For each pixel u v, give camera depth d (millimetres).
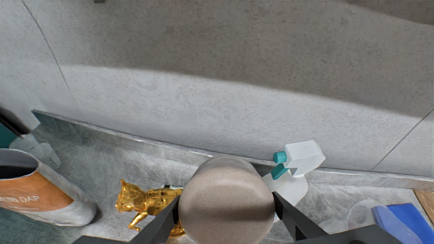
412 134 393
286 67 343
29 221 347
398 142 420
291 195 306
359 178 459
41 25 343
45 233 335
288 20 286
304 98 382
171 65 379
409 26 243
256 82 376
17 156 262
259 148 513
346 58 307
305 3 262
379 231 56
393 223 394
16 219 347
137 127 539
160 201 294
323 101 379
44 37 366
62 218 301
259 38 315
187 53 355
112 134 492
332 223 413
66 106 542
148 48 358
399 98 335
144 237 95
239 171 149
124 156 515
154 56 369
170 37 337
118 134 493
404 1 223
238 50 337
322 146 472
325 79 345
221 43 332
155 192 298
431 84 298
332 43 296
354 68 316
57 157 475
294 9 272
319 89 362
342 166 520
